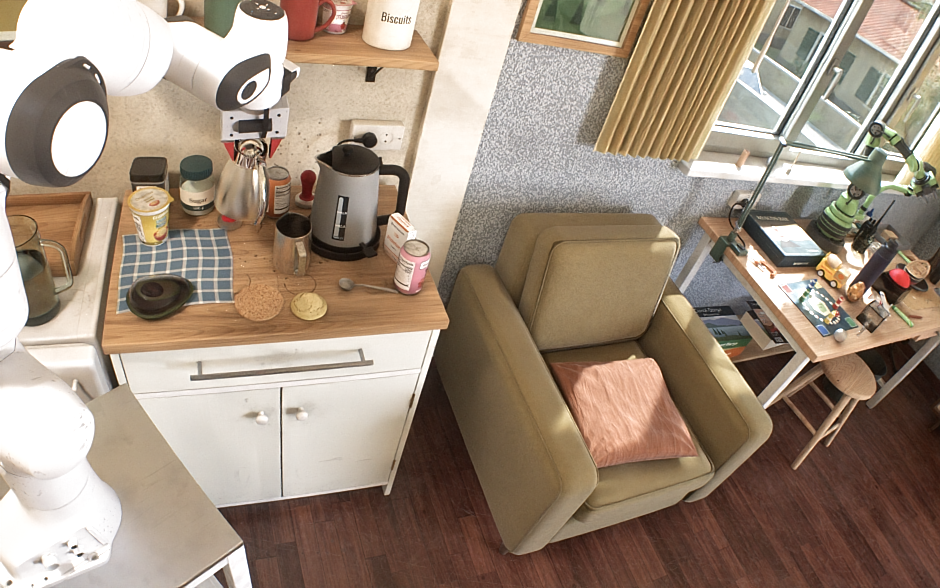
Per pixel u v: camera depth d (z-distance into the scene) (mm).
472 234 1824
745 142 2008
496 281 1783
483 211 1770
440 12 1279
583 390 1674
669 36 1458
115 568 738
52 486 619
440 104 1434
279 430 1371
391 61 1133
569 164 1743
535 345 1641
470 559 1717
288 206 1347
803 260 2013
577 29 1411
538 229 1685
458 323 1818
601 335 1848
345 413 1406
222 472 1429
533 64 1457
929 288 2257
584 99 1587
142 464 870
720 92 1638
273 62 838
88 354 976
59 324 998
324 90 1327
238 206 1085
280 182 1279
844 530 2088
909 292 2164
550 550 1798
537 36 1382
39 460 501
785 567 1911
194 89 772
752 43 1545
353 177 1184
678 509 2019
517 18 1346
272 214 1329
